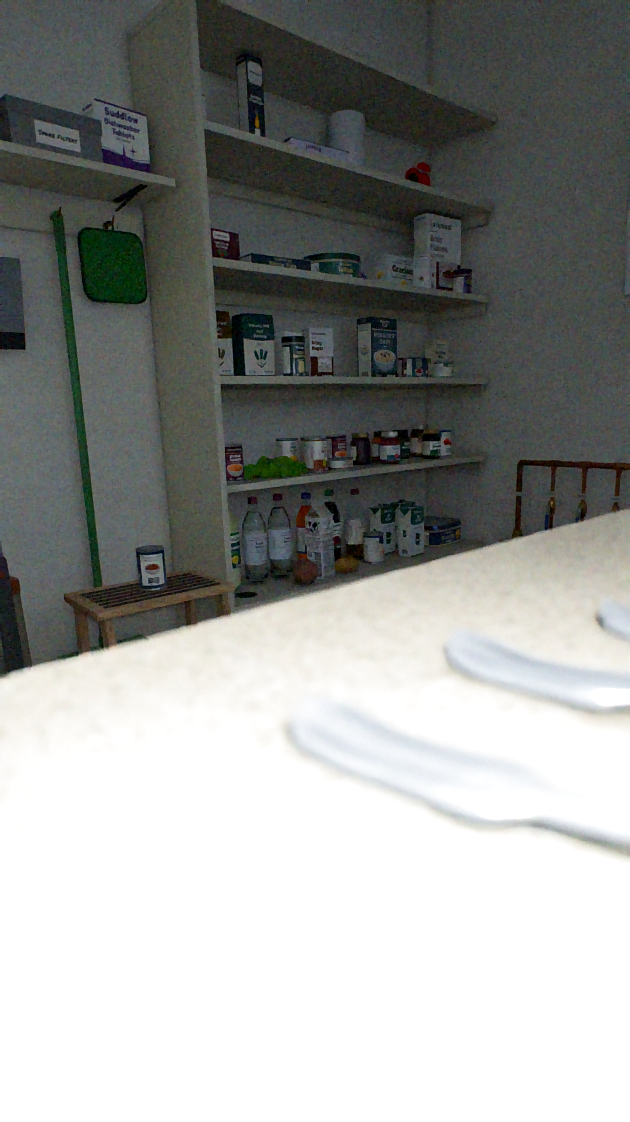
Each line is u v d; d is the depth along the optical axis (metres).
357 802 0.113
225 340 1.966
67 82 1.735
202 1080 0.067
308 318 2.378
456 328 2.701
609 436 2.319
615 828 0.090
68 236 1.790
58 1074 0.059
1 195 1.656
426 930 0.085
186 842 0.104
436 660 0.174
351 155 2.212
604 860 0.097
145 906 0.091
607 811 0.092
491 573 0.261
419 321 2.735
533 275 2.419
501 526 2.712
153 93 1.769
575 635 0.189
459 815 0.103
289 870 0.097
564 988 0.076
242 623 0.210
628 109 2.090
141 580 1.788
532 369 2.488
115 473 1.988
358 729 0.128
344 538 2.670
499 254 2.503
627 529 0.340
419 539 2.570
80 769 0.126
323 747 0.122
